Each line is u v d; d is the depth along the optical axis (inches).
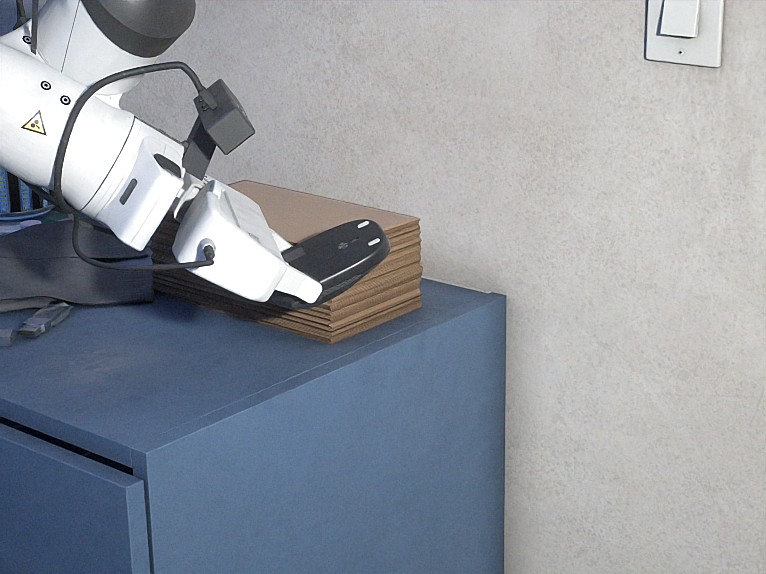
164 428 47.42
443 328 56.07
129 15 45.96
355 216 56.86
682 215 53.02
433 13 57.70
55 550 48.76
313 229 55.34
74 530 47.79
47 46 48.01
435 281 60.52
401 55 59.21
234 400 49.44
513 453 60.70
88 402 49.48
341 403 52.36
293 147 64.18
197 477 47.61
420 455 56.50
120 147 46.91
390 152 60.82
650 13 51.55
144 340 54.78
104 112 47.34
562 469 59.31
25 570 50.20
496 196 57.99
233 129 46.43
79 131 46.53
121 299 58.32
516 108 56.36
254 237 47.60
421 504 57.15
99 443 47.13
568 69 54.49
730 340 53.06
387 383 54.13
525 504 60.97
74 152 46.58
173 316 57.14
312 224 55.95
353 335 54.92
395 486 55.68
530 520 61.02
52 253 62.94
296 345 54.06
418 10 58.12
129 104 70.18
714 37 50.26
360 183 62.27
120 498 45.80
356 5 60.02
